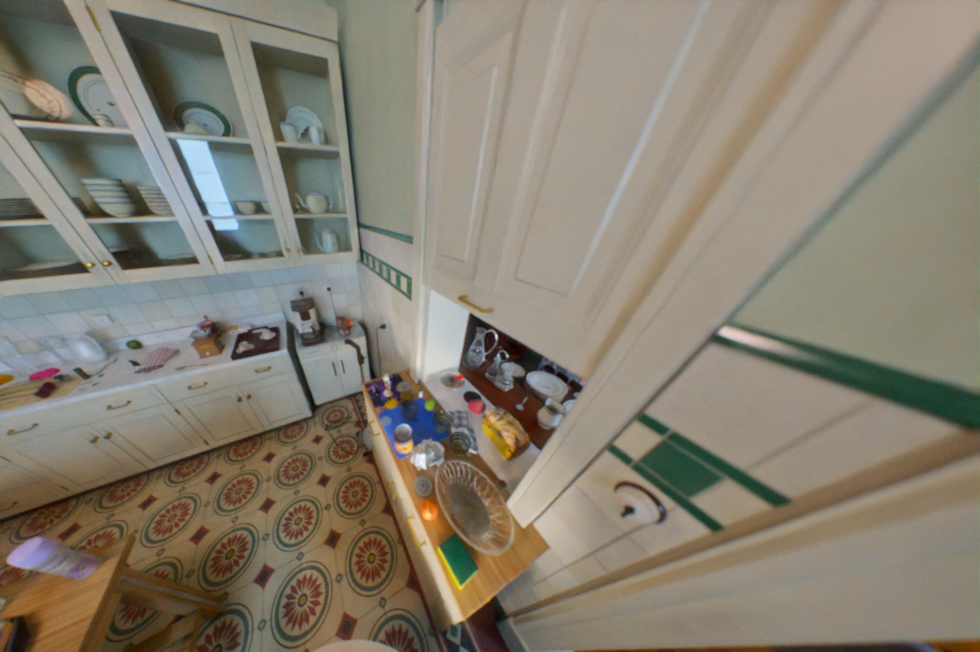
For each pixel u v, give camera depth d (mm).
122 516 1499
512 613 1014
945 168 175
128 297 1499
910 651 645
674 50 257
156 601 861
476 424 1050
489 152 515
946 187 176
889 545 219
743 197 233
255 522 1474
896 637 240
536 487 616
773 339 258
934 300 189
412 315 1087
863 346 219
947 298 185
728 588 334
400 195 993
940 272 185
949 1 146
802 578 273
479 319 2429
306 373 1955
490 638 1088
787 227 216
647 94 283
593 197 360
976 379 183
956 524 191
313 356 1897
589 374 433
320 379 2053
